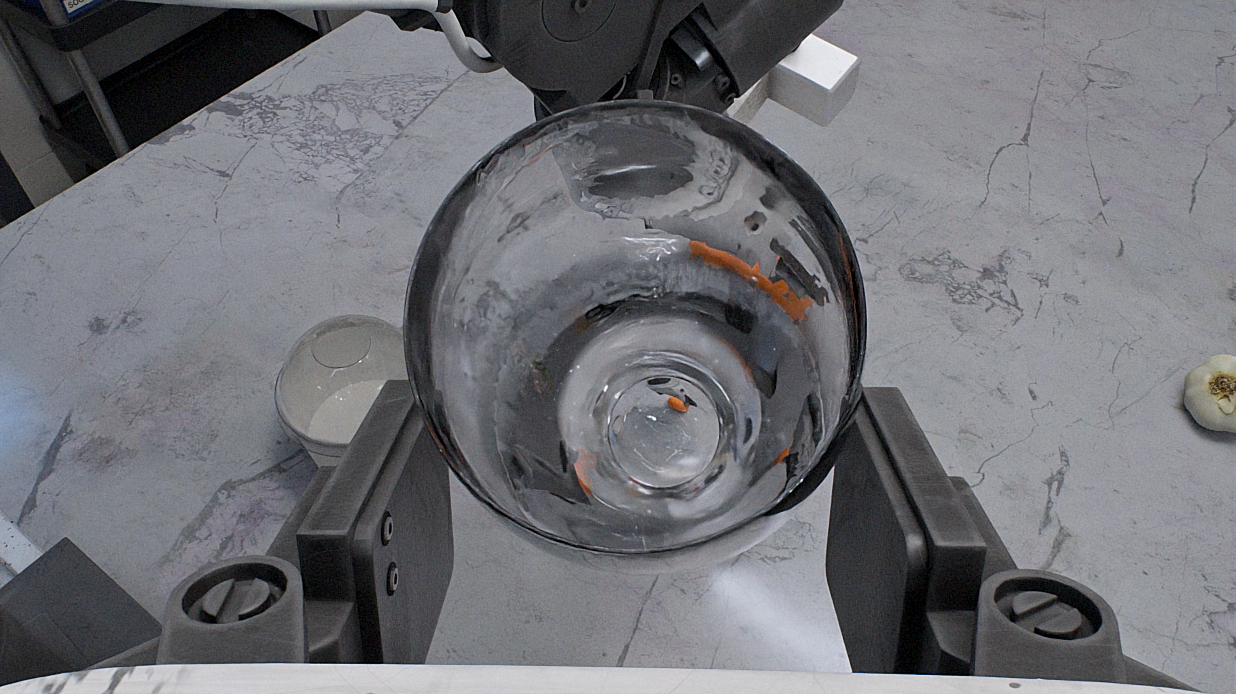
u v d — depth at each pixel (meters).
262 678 0.061
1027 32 0.865
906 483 0.107
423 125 0.771
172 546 0.535
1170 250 0.692
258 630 0.088
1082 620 0.093
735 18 0.339
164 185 0.722
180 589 0.093
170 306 0.647
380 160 0.743
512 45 0.281
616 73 0.311
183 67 1.886
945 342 0.635
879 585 0.110
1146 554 0.540
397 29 0.855
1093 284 0.670
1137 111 0.794
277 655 0.084
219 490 0.558
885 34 0.860
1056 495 0.563
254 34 1.960
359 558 0.100
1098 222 0.710
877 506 0.112
